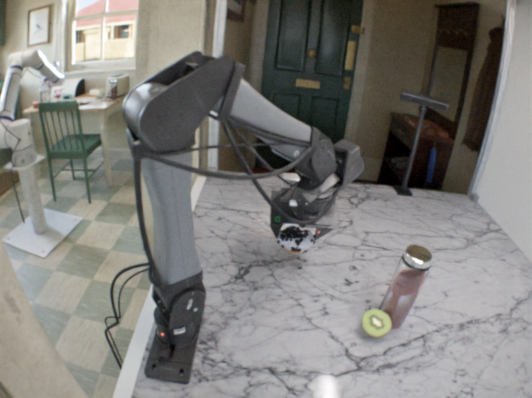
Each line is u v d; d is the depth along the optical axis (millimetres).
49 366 269
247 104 368
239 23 1766
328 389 447
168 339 470
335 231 858
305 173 536
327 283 677
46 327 1306
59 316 1395
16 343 217
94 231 2103
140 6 824
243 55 2254
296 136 440
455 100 2158
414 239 852
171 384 428
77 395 316
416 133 1006
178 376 434
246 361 488
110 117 3067
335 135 3129
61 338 1277
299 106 3002
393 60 2735
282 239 684
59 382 284
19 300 230
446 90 2294
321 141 472
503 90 922
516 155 880
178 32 872
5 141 1557
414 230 895
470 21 1793
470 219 986
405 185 1097
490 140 1024
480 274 720
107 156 2553
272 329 555
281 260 734
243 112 370
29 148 1686
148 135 302
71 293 1560
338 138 3142
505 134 940
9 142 1573
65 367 301
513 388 401
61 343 1251
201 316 553
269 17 2600
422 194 1122
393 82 2840
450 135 2236
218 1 826
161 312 465
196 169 328
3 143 1560
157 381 428
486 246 841
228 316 573
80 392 326
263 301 616
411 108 2953
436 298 643
